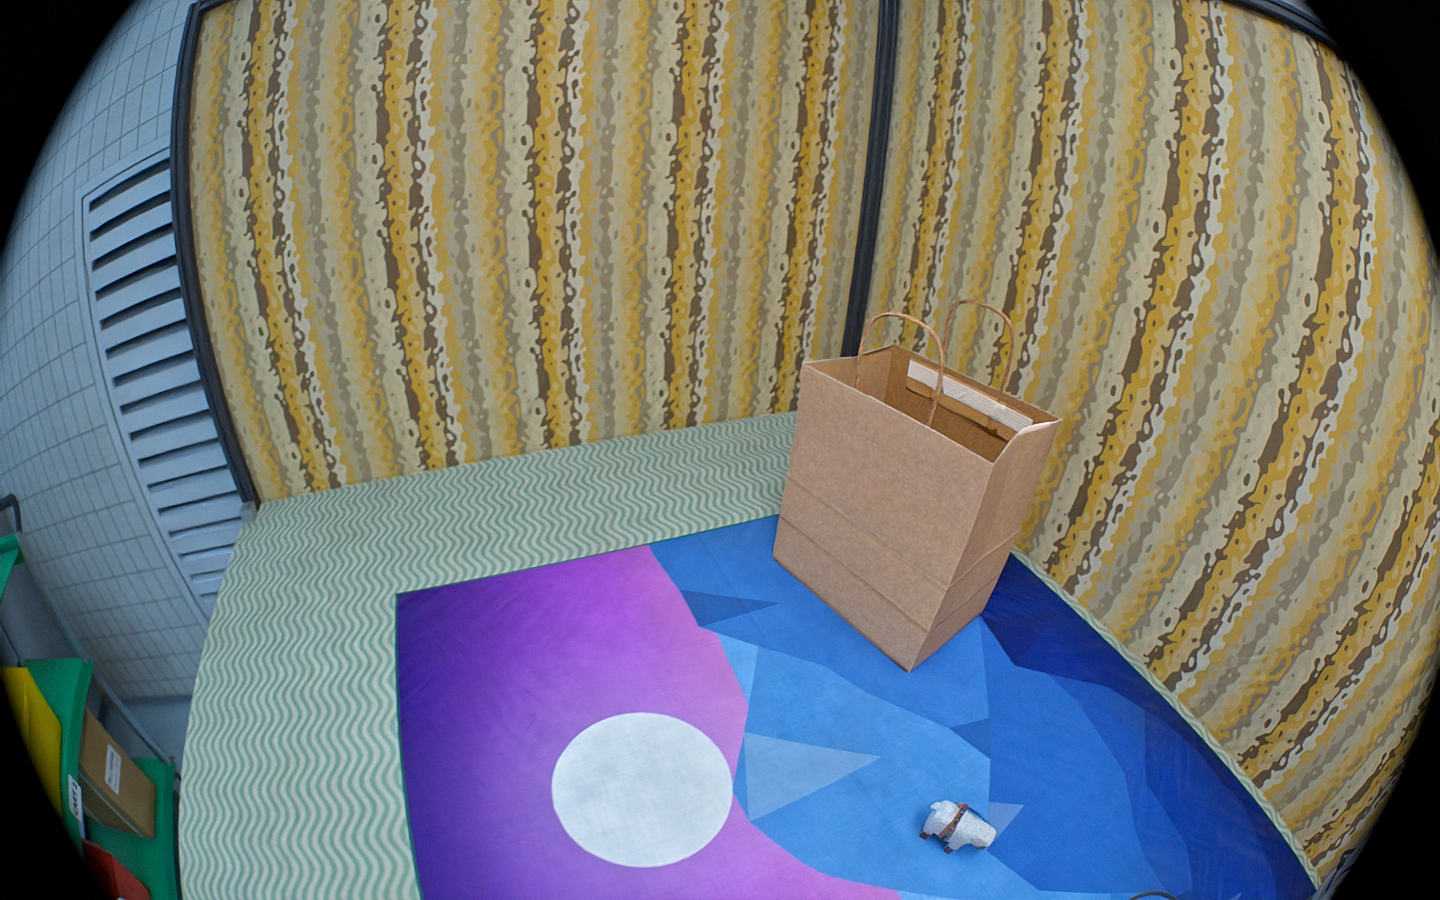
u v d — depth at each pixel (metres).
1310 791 0.309
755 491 0.985
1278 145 0.313
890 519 0.630
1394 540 0.249
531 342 0.940
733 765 0.547
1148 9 0.389
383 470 0.932
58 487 0.645
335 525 0.817
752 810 0.502
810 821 0.491
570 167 0.809
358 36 0.542
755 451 1.100
